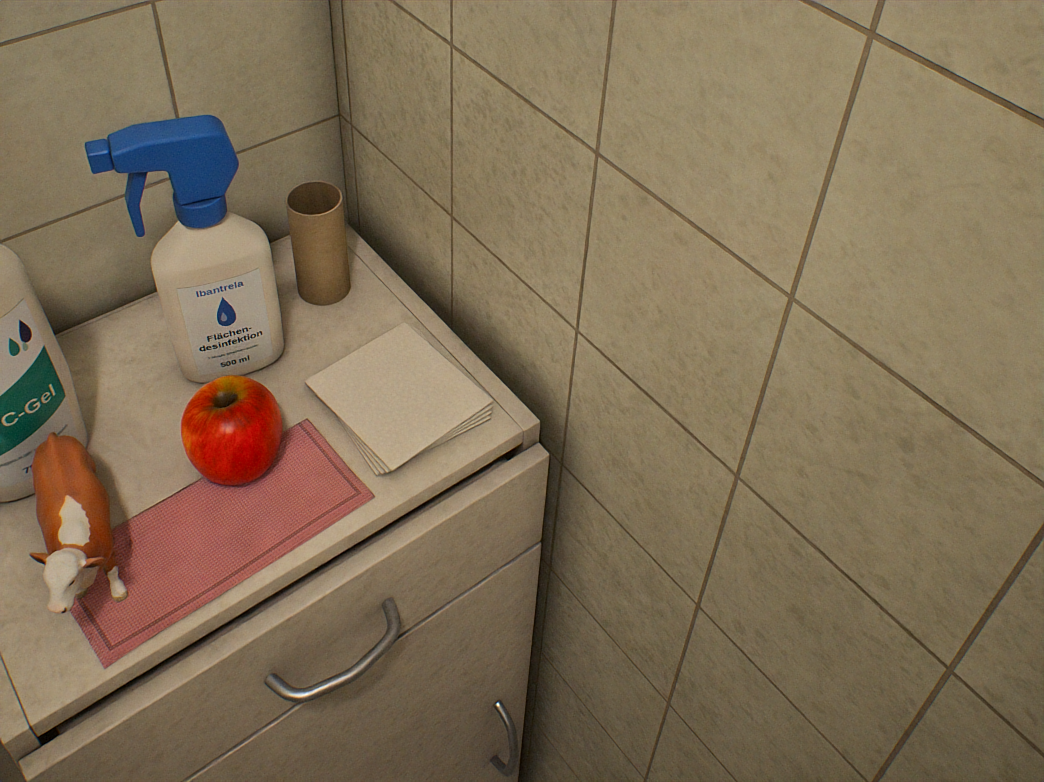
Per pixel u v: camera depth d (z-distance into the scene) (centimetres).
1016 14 36.9
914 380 47.6
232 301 74.3
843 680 61.4
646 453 69.7
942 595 51.7
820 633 61.4
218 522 69.9
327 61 85.3
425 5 70.3
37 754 60.4
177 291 72.1
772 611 64.7
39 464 65.2
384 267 89.7
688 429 64.4
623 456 72.4
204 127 66.6
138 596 65.6
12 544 68.3
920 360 46.8
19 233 76.2
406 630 79.7
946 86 40.3
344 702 79.2
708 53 50.1
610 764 97.4
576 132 61.7
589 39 57.2
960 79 39.7
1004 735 52.0
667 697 81.8
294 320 84.6
